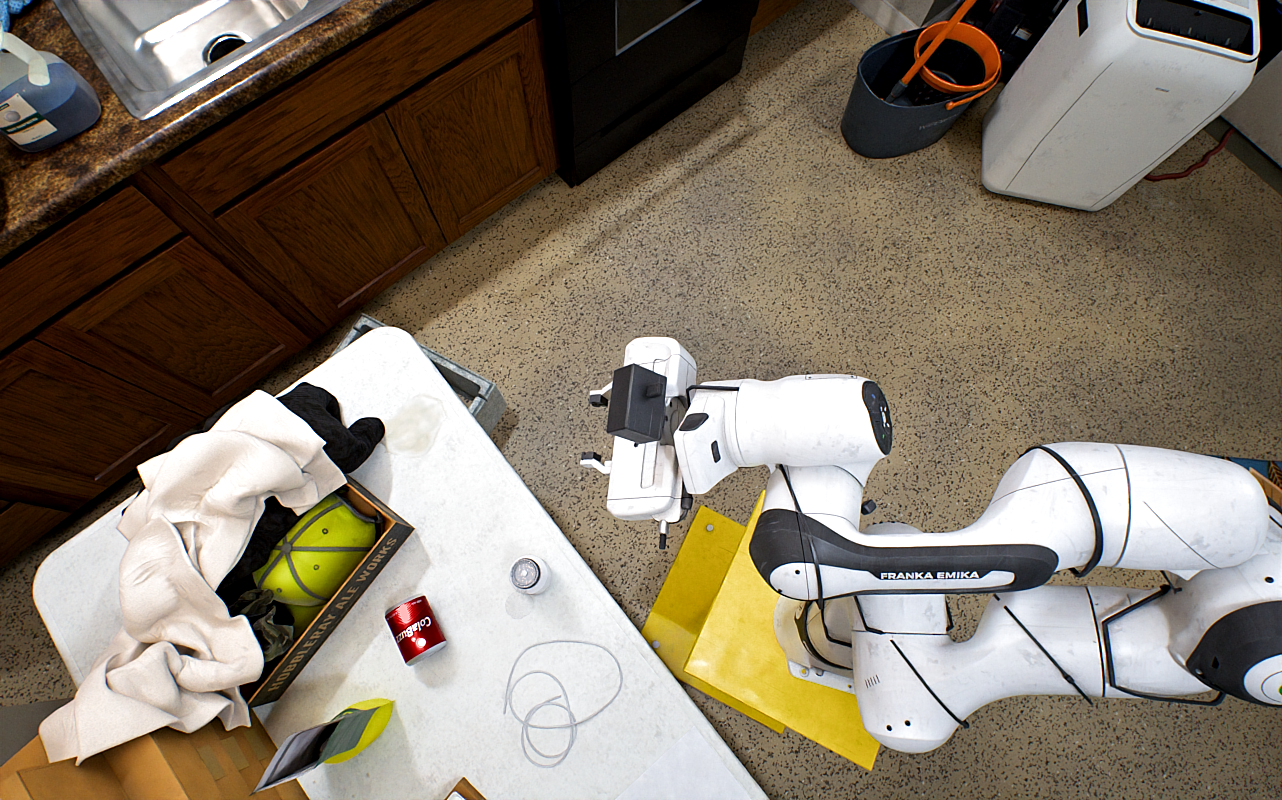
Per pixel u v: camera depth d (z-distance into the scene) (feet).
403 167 5.008
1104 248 6.893
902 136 6.778
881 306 6.606
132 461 5.374
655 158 7.092
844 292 6.644
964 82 6.928
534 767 3.101
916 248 6.828
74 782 2.169
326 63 3.955
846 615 2.605
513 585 3.121
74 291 3.861
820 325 6.522
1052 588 2.155
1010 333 6.551
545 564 3.188
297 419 2.979
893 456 6.122
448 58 4.512
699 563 5.735
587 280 6.611
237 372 5.506
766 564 1.889
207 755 2.607
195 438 2.715
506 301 6.516
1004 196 7.063
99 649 3.206
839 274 6.707
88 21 3.730
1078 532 1.688
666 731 3.165
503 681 3.217
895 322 6.554
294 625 3.221
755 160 7.118
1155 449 1.740
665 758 3.127
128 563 2.651
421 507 3.471
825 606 2.801
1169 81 5.206
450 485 3.512
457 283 6.565
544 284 6.585
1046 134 6.000
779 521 1.883
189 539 2.724
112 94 3.560
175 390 5.105
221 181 4.011
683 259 6.713
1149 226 6.997
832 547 1.798
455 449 3.574
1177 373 6.463
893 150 7.016
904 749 2.217
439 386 3.684
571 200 6.899
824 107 7.371
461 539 3.425
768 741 5.342
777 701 3.335
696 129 7.227
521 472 5.987
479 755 3.111
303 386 3.373
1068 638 2.004
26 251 3.486
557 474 5.989
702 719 3.189
